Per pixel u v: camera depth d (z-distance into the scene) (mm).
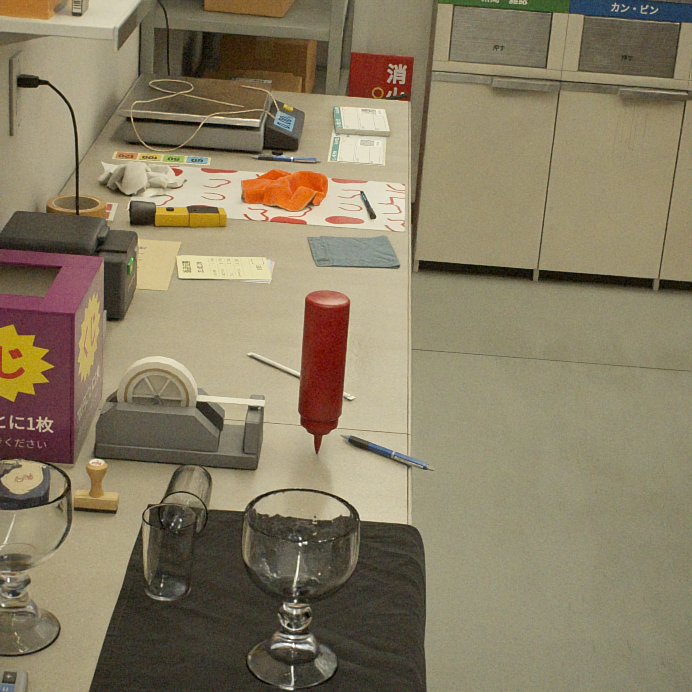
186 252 2738
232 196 3037
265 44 4639
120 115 3273
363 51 5281
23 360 1941
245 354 2354
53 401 1960
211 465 2016
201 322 2455
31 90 2681
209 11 3904
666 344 4646
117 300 2418
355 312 2539
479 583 3346
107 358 2305
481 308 4805
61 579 1751
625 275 5019
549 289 4998
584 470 3862
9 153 2555
